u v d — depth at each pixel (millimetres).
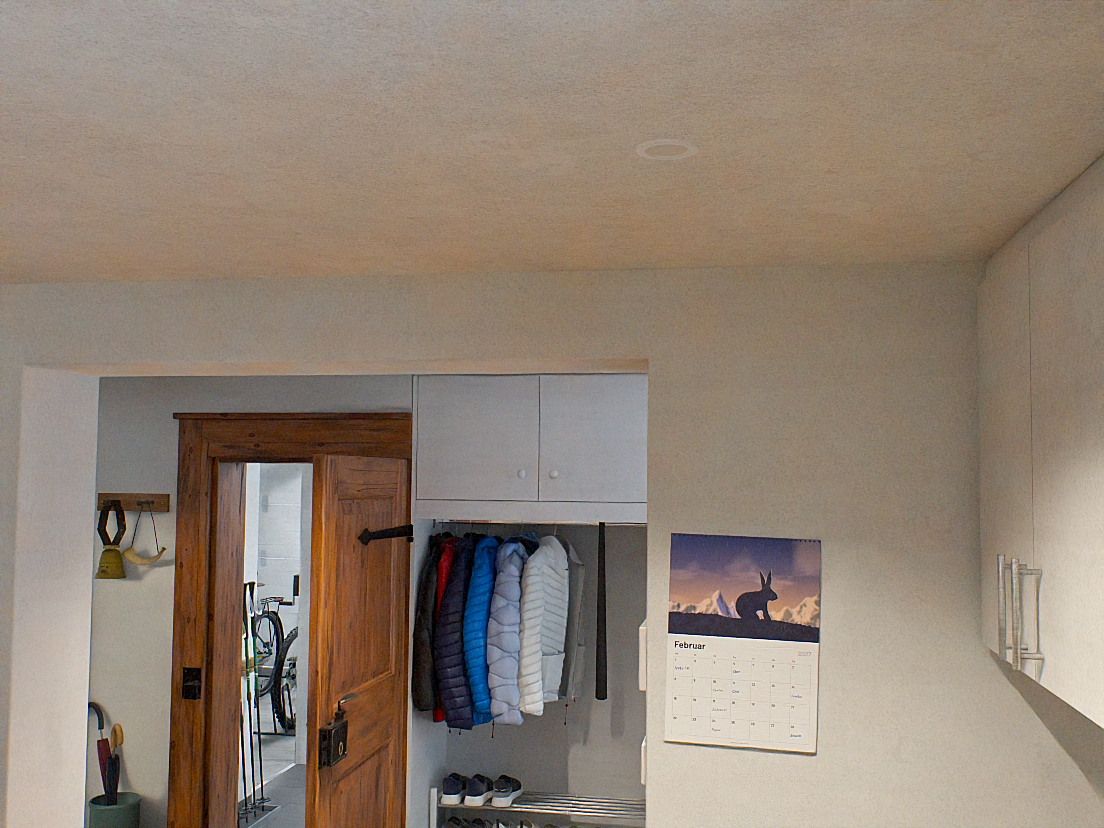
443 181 1616
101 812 4530
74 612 2711
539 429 4531
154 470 4824
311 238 2016
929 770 2121
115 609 4818
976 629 2121
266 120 1345
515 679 4439
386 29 1066
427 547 4775
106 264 2288
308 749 3628
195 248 2116
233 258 2211
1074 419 1494
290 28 1066
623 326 2279
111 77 1203
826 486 2187
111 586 4828
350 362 2397
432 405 4617
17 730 2499
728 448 2226
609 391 4487
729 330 2240
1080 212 1466
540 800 4845
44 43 1109
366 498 4116
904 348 2177
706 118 1321
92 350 2492
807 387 2206
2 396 2526
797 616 2173
